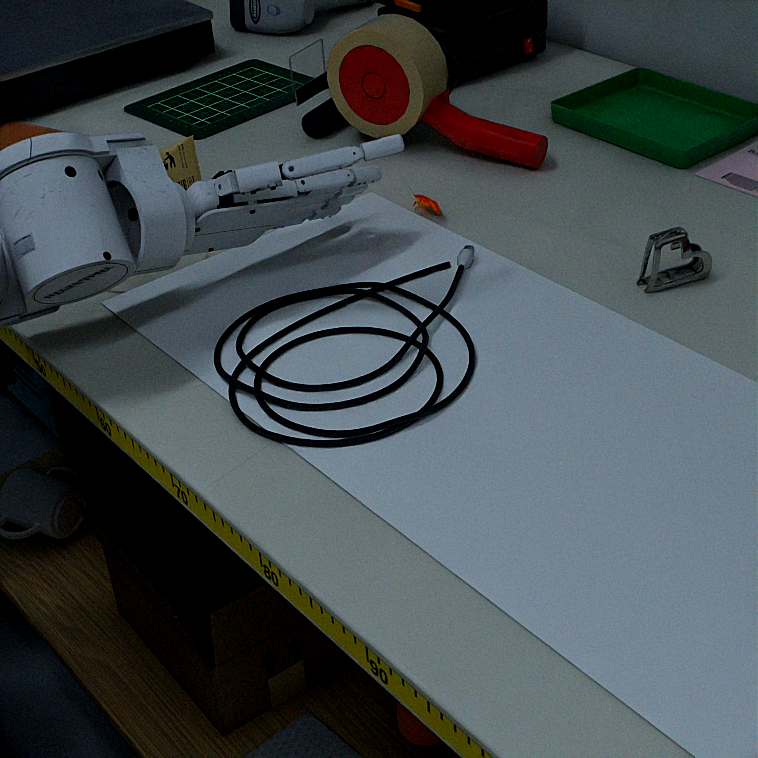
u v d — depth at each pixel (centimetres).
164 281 98.2
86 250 80.3
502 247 99.7
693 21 123.3
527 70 131.5
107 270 82.9
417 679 62.8
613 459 76.3
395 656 64.2
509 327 89.5
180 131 122.8
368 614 66.8
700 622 64.6
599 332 88.2
